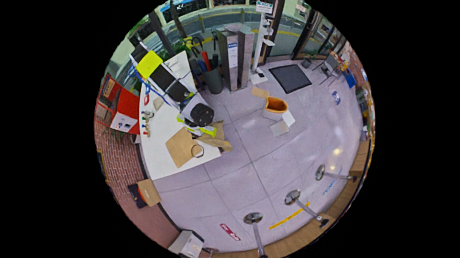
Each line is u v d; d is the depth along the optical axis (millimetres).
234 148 1198
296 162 1133
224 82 1410
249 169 1137
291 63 1542
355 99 1459
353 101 1418
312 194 973
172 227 694
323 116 1278
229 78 1078
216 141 489
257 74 1424
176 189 1056
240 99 1341
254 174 1121
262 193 1054
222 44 668
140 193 659
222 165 1152
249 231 867
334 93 1413
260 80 1396
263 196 1042
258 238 479
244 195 1055
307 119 1269
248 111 1301
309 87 1409
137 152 1083
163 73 175
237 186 1087
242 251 621
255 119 1276
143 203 571
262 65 1488
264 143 1206
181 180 1095
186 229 831
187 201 1016
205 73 898
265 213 965
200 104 245
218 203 1026
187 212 960
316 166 1094
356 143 1075
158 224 484
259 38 778
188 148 467
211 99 1348
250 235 832
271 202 1011
